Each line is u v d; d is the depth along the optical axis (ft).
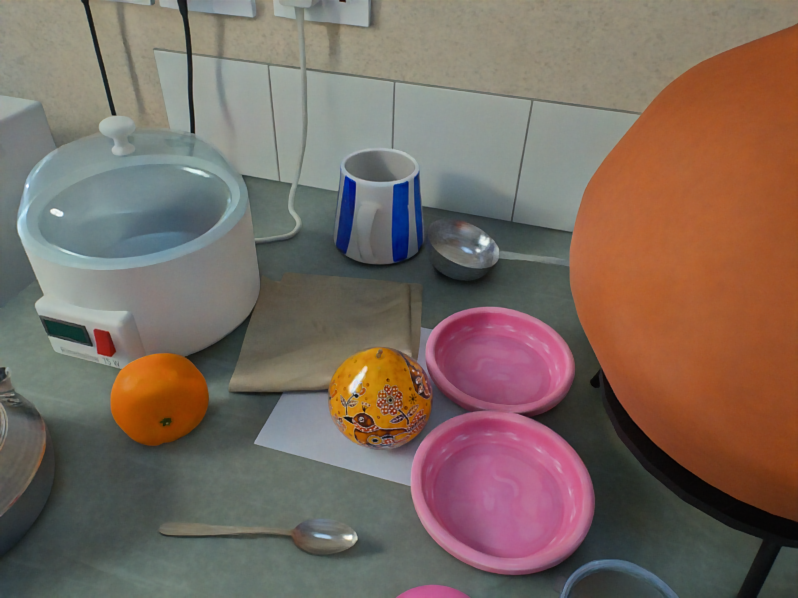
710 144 0.931
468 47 2.080
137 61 2.480
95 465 1.512
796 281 0.821
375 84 2.232
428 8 2.042
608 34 1.936
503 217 2.411
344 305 1.979
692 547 1.387
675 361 0.953
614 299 1.047
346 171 2.054
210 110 2.498
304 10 2.095
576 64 2.016
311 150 2.476
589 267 1.124
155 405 1.443
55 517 1.403
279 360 1.784
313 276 2.110
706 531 1.418
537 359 1.791
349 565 1.334
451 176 2.368
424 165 2.372
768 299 0.844
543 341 1.805
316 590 1.290
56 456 1.529
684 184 0.948
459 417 1.522
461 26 2.046
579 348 1.877
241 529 1.361
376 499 1.459
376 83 2.229
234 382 1.692
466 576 1.322
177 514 1.416
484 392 1.689
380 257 2.140
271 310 1.920
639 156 1.069
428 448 1.454
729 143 0.910
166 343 1.677
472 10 2.007
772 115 0.893
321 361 1.780
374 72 2.226
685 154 0.962
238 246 1.706
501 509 1.413
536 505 1.422
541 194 2.307
